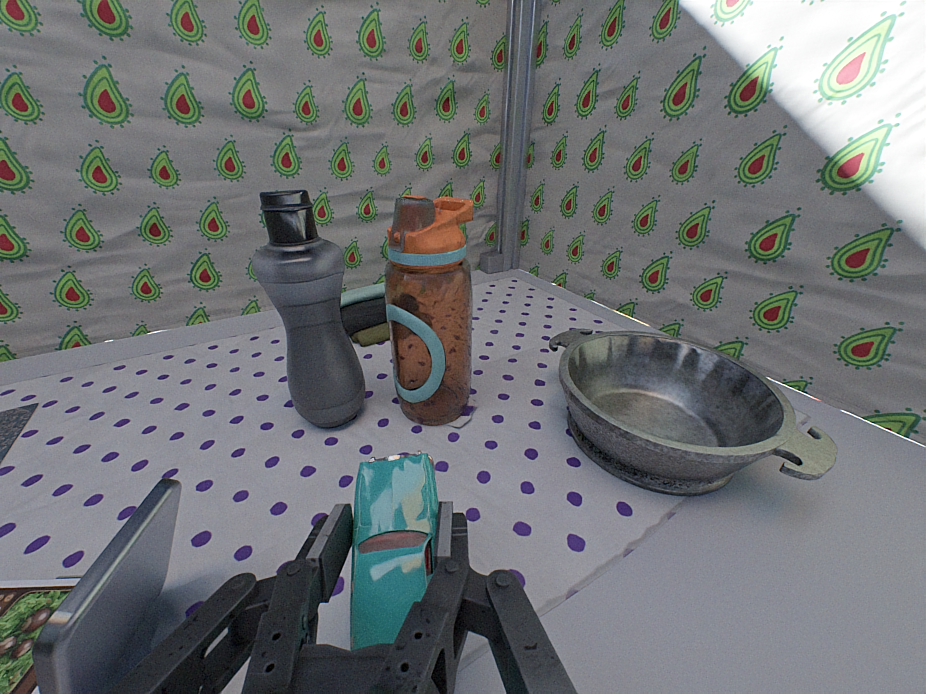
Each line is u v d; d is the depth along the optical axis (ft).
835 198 1.124
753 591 0.751
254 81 1.569
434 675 0.371
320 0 1.556
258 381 1.420
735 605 0.729
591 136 1.815
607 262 1.921
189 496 0.964
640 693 0.616
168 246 1.679
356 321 1.656
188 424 1.207
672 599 0.740
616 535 0.857
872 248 1.083
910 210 1.003
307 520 0.898
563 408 1.257
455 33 1.858
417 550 0.528
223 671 0.396
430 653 0.327
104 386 1.403
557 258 2.235
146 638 0.689
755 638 0.681
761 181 1.272
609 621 0.708
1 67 1.242
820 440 0.837
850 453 1.070
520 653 0.339
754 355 1.427
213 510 0.928
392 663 0.320
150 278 1.699
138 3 1.323
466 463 1.049
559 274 2.255
